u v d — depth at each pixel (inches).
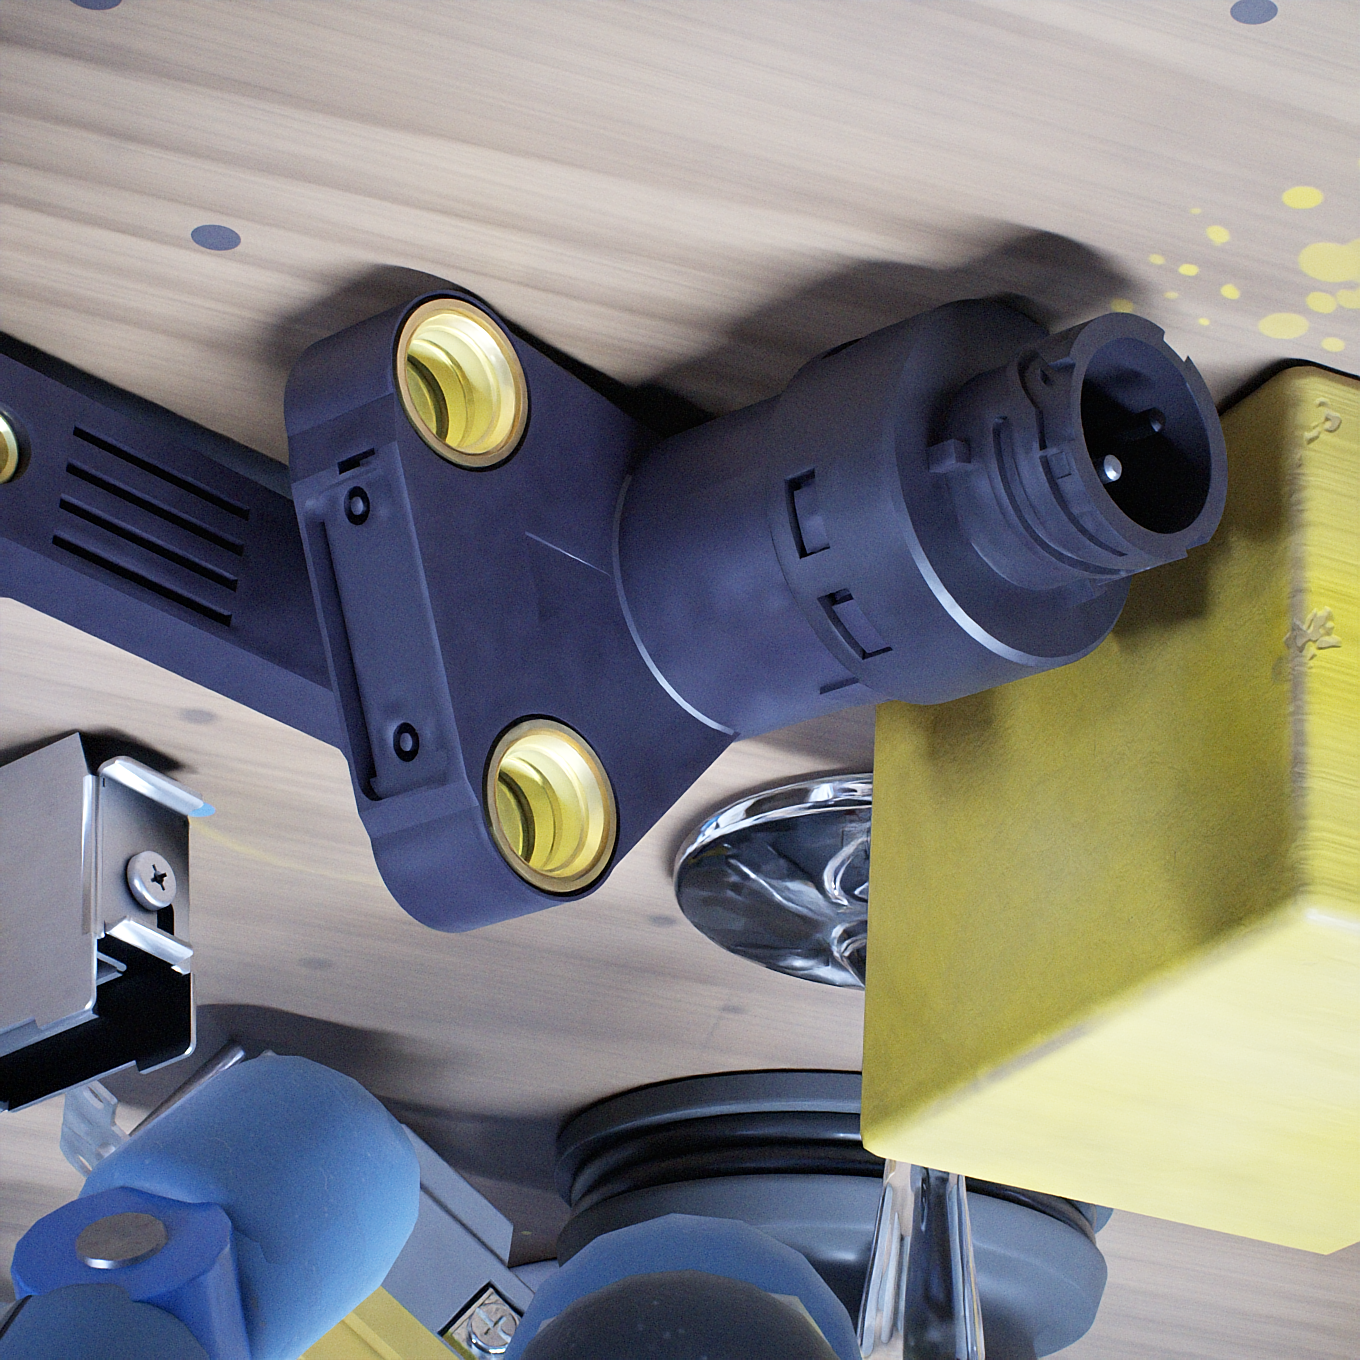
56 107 15.23
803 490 15.64
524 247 15.95
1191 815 16.18
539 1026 23.97
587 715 16.16
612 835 16.10
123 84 15.06
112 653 19.58
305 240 16.00
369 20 14.60
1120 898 16.54
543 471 16.30
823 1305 8.78
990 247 15.77
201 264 16.21
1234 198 15.35
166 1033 20.23
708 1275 8.12
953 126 15.01
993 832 17.66
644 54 14.69
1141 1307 28.43
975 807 17.87
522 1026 23.99
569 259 16.02
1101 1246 27.22
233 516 17.30
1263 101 14.76
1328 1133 17.50
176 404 17.28
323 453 16.09
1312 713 15.71
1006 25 14.41
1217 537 16.51
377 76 14.92
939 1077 17.58
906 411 15.43
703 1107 24.46
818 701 16.36
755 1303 7.98
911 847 18.34
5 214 15.95
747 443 16.12
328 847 21.65
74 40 14.82
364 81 14.95
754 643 16.12
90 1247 11.54
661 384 16.89
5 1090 20.79
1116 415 15.89
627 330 16.50
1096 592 15.77
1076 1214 25.03
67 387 16.83
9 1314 11.35
